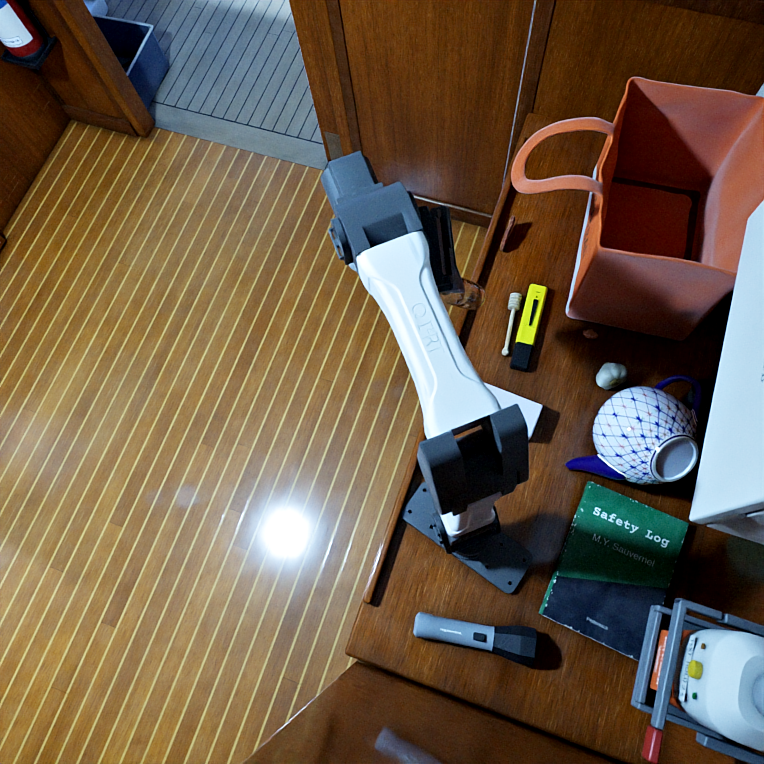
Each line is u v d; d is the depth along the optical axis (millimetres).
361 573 1798
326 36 1600
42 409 2020
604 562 905
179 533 1865
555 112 1587
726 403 600
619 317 1004
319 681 1712
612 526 920
